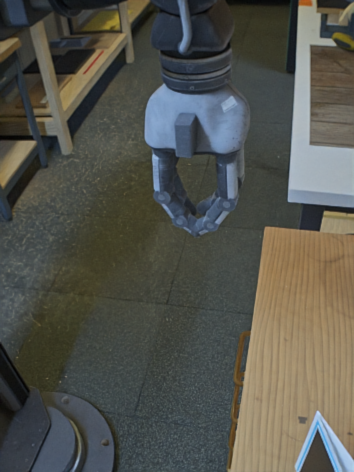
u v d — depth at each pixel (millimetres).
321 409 577
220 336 1715
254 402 591
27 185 2442
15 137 2801
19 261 2061
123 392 1596
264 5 4166
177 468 1411
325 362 620
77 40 3094
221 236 2059
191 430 1488
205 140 390
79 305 1864
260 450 550
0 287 1966
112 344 1729
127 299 1865
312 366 618
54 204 2310
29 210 2297
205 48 331
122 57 3502
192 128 370
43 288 1941
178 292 1868
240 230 2076
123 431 1503
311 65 1104
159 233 2103
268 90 2948
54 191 2383
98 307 1850
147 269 1963
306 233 784
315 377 607
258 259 1952
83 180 2424
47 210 2283
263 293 706
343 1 1309
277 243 773
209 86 360
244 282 1875
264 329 663
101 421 1480
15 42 1995
